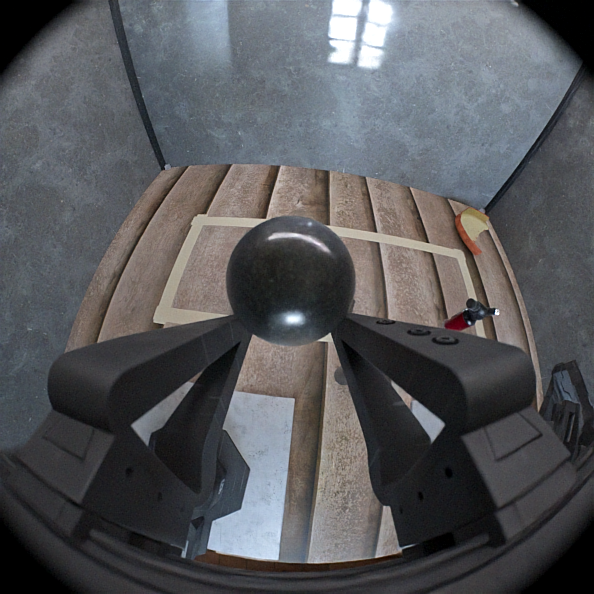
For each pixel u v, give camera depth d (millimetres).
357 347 65
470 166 561
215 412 58
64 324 371
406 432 51
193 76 397
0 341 180
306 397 386
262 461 321
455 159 558
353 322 68
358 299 484
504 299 517
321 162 684
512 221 566
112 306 436
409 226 608
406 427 52
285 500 295
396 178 694
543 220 419
